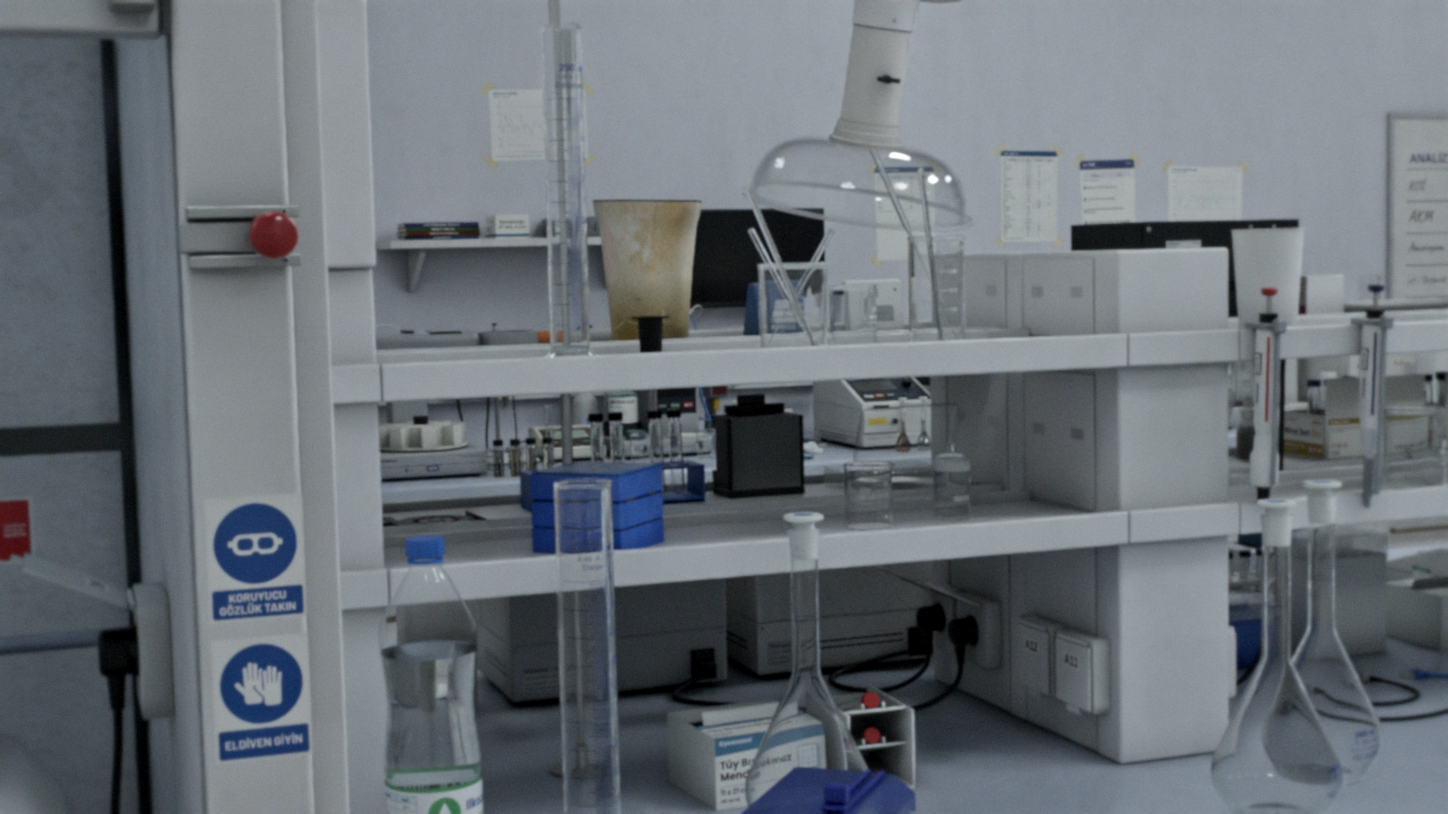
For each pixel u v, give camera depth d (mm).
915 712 2286
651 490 1901
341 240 1684
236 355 970
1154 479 2019
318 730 1010
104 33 963
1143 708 2034
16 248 1647
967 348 1908
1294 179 6484
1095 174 6211
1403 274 6654
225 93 959
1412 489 2115
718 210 5666
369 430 1724
